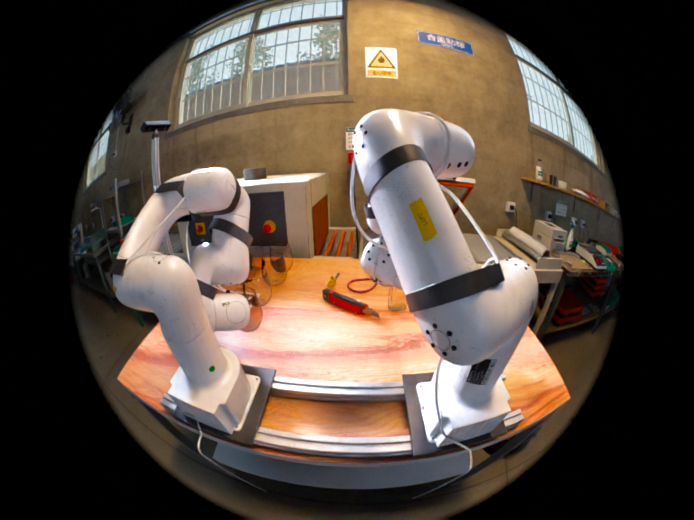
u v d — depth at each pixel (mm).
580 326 1446
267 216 1023
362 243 1431
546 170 1436
